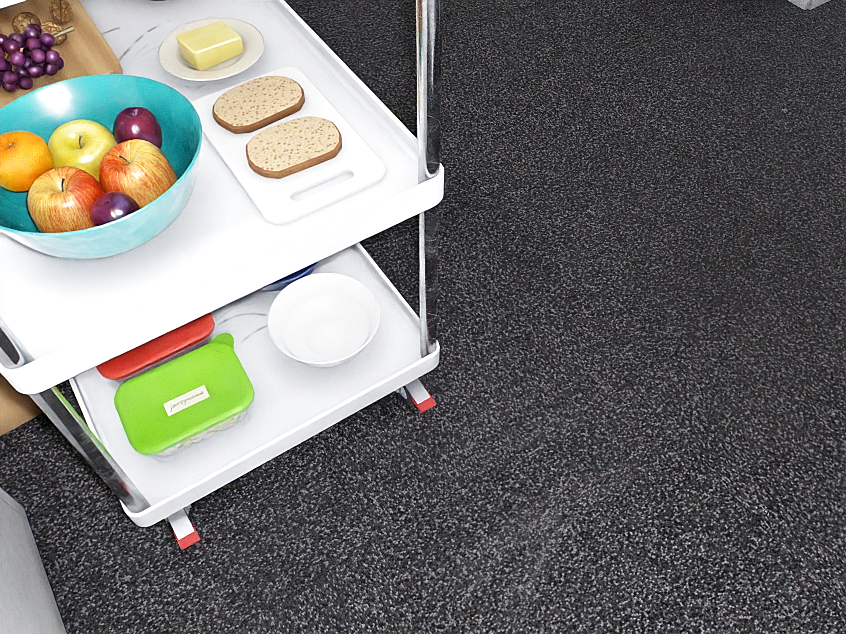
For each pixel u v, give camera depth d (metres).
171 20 1.049
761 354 1.292
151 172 0.751
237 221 0.820
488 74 1.760
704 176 1.552
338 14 1.912
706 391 1.249
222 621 1.039
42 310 0.750
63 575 1.078
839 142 1.610
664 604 1.048
